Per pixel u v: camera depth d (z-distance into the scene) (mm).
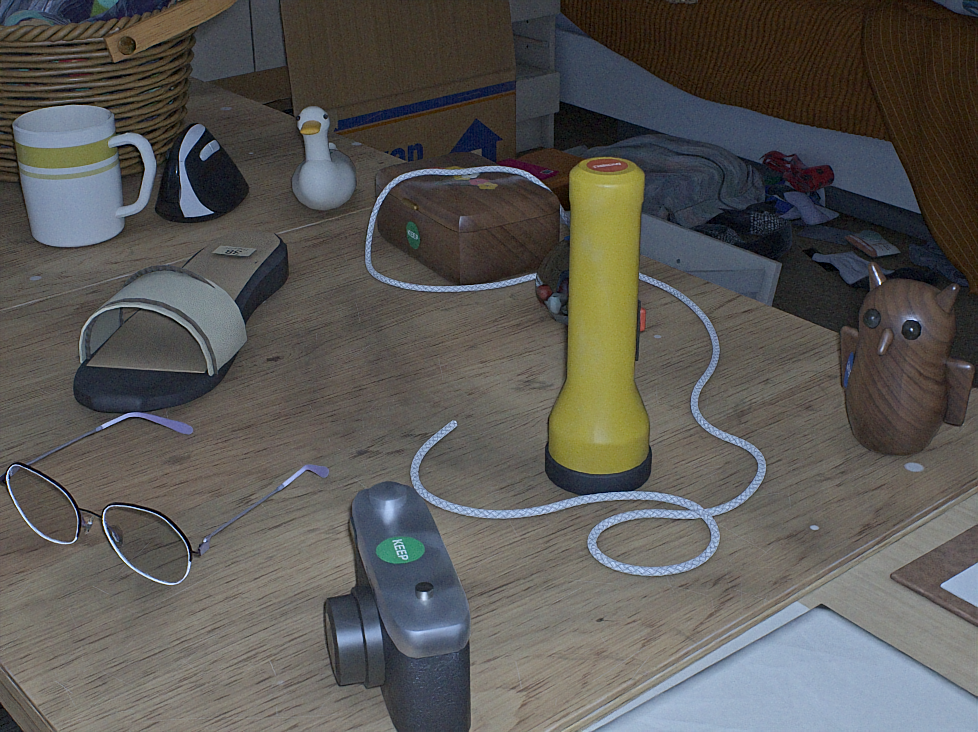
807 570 739
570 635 691
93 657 676
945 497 802
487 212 1056
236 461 842
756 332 1000
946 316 802
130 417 892
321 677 663
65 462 842
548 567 743
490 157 3017
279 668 669
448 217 1056
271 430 876
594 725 531
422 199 1086
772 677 554
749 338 992
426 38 2815
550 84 3617
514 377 939
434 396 916
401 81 2799
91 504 800
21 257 1134
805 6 3044
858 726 528
